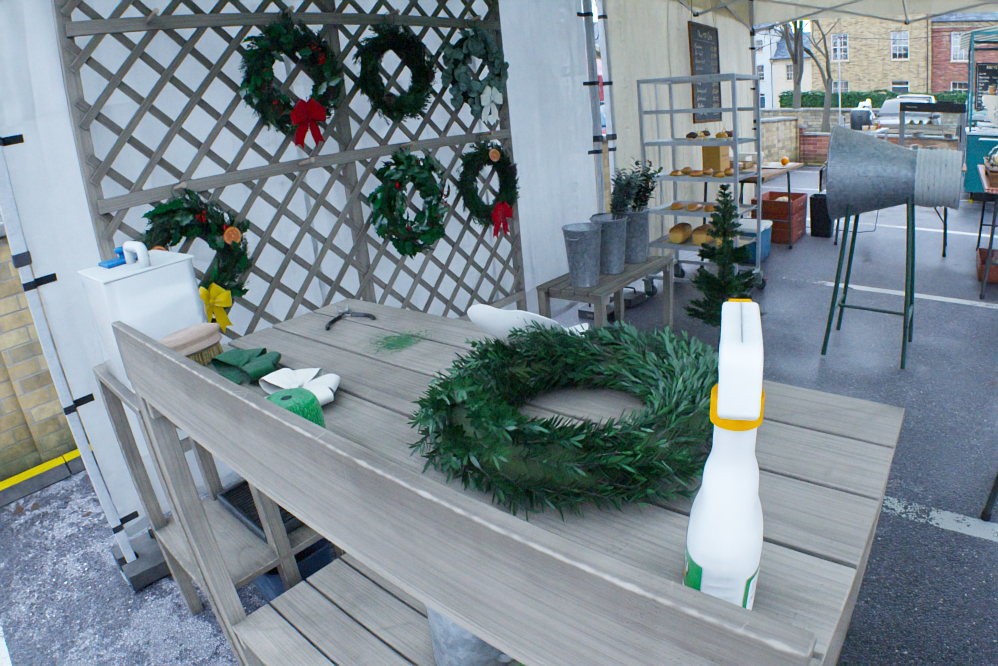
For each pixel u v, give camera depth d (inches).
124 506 67.85
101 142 59.91
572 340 30.61
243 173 69.10
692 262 165.05
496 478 21.92
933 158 88.89
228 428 25.57
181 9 63.89
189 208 62.18
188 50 60.76
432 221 90.91
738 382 12.22
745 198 222.24
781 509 19.83
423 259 102.16
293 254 76.65
